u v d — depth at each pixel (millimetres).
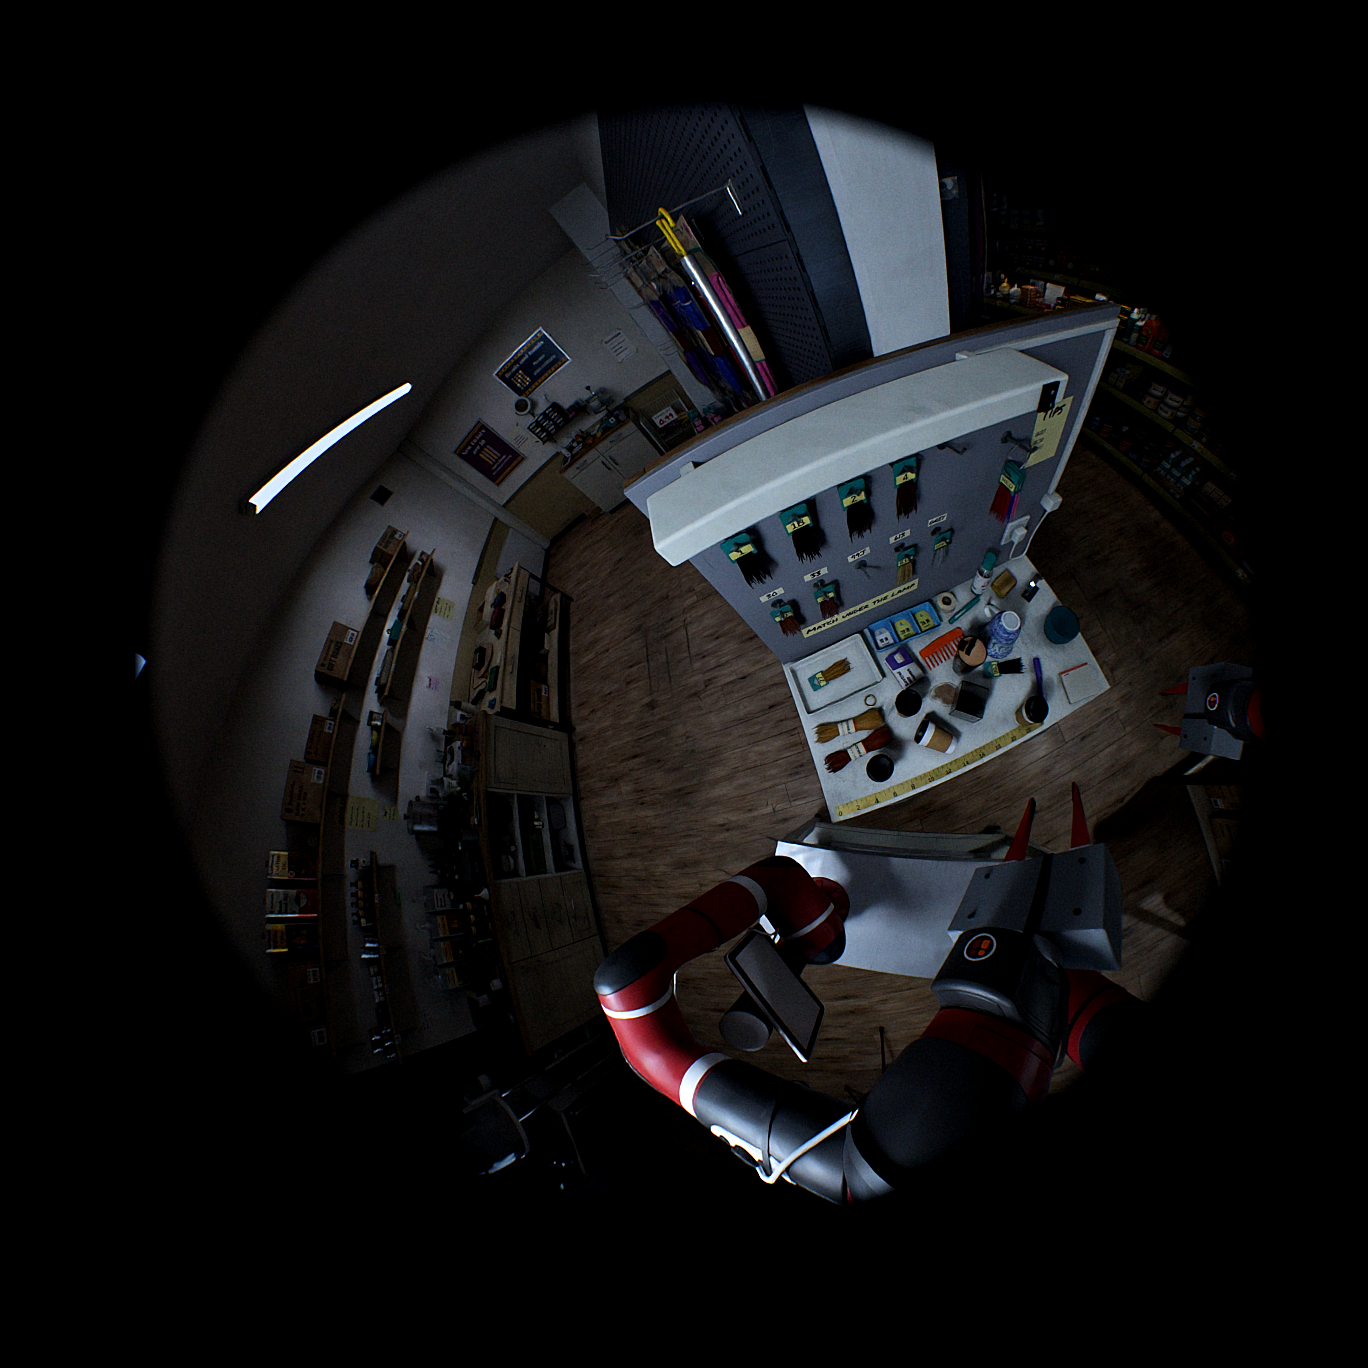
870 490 430
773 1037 1006
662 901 1668
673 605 2435
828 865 805
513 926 1224
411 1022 644
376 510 1712
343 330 319
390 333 538
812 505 447
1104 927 64
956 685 686
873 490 431
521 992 990
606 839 2021
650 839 1868
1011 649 619
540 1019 953
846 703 826
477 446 2418
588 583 3131
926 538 551
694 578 2426
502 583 2572
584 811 2196
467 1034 820
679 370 1534
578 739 2463
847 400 260
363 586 1548
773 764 1690
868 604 744
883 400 237
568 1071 992
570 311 1593
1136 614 801
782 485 267
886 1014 841
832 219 126
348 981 540
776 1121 101
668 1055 208
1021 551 643
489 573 2877
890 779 700
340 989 483
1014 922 122
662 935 355
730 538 478
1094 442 1034
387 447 1607
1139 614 788
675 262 396
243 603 544
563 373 2101
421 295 497
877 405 238
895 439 226
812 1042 277
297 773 771
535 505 3350
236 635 545
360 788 1165
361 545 1561
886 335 234
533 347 1774
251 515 379
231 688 571
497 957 1055
